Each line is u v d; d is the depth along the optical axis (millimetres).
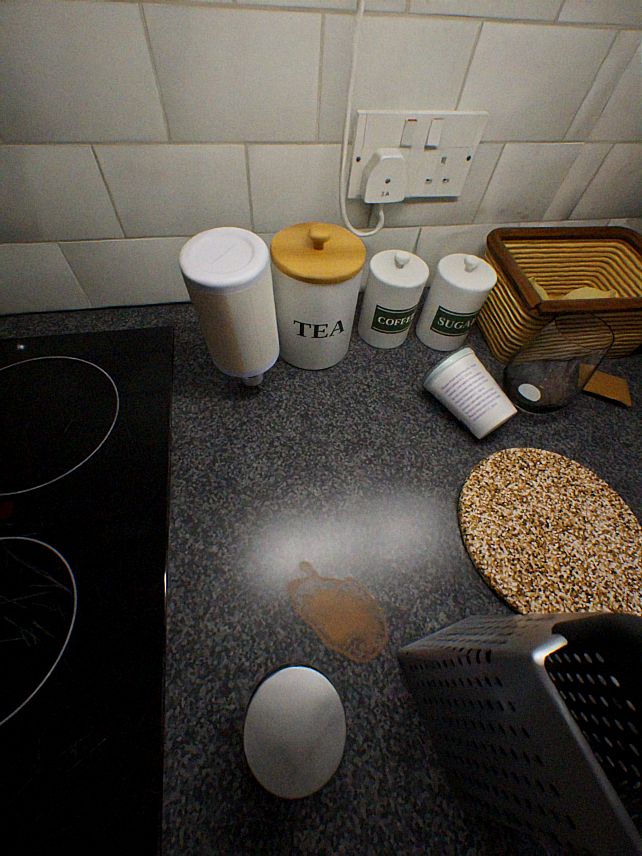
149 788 265
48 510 367
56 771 266
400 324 491
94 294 511
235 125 386
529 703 181
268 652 320
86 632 313
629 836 145
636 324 484
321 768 212
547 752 176
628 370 537
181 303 556
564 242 538
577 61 397
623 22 377
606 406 497
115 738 278
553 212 542
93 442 410
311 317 422
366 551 372
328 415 459
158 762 273
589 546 380
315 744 217
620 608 349
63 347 481
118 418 429
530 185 501
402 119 402
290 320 436
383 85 382
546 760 178
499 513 393
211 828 261
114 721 284
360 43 353
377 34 350
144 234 458
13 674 295
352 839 262
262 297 341
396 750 290
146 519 368
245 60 347
